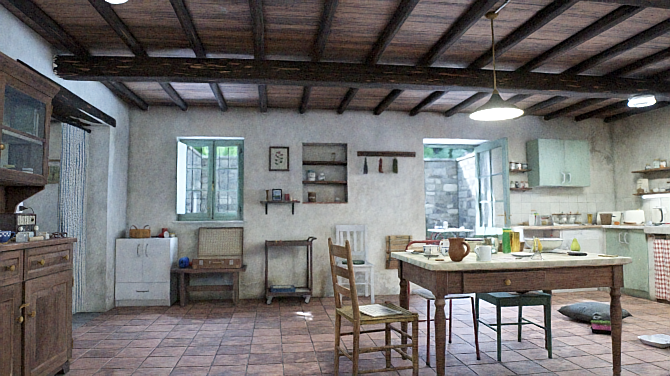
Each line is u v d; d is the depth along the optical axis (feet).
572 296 17.860
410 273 9.824
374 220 19.221
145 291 16.400
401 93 15.958
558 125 20.733
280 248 18.606
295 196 18.854
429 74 13.028
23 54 10.200
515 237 9.581
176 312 15.566
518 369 9.536
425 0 9.452
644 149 19.076
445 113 19.838
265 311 15.814
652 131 18.633
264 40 11.636
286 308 16.313
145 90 16.136
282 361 10.349
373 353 10.886
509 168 19.941
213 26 10.710
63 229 13.805
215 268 16.667
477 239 10.325
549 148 19.505
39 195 17.483
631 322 13.301
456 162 39.658
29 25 10.329
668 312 14.441
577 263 8.425
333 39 11.610
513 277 8.312
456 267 8.097
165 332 12.846
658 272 16.033
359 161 19.322
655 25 10.448
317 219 18.902
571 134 20.791
